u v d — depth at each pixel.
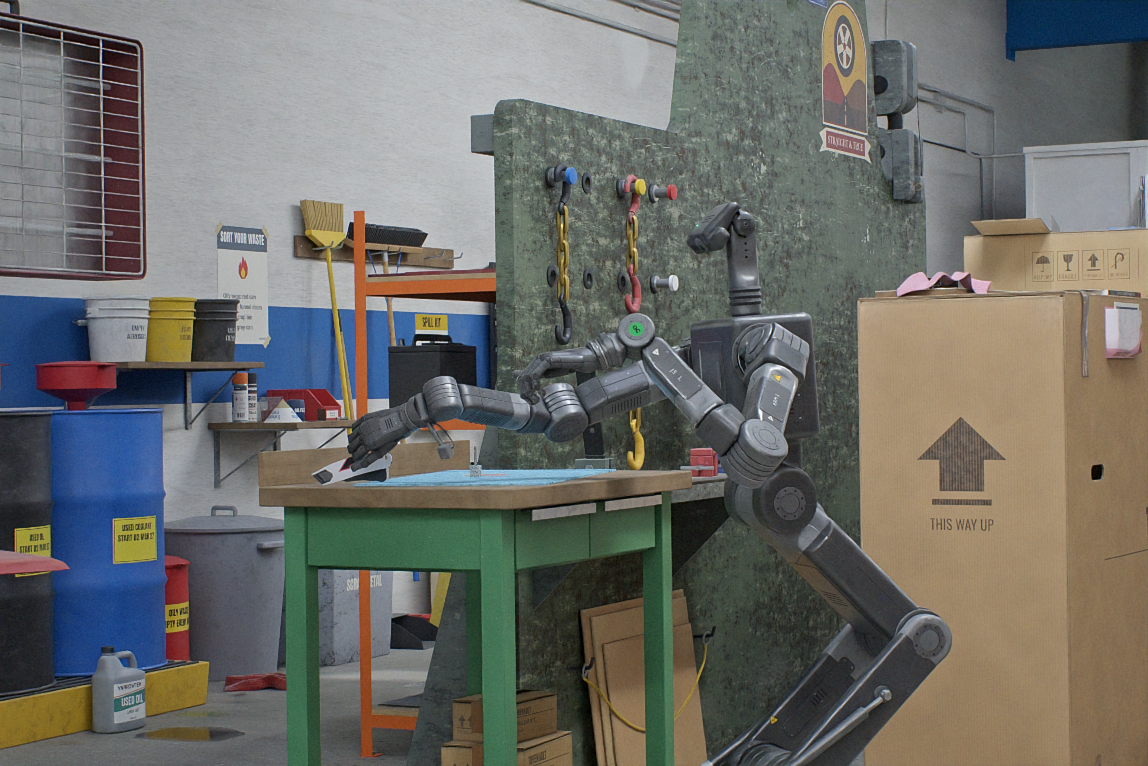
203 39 9.386
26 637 7.329
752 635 6.798
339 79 10.303
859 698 4.542
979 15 19.165
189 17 9.303
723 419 4.121
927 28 17.911
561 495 4.632
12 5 4.229
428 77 11.010
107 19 8.831
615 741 5.808
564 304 5.648
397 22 10.760
